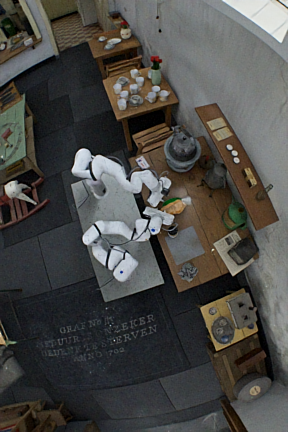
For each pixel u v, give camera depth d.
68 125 3.072
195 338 2.365
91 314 2.446
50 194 2.809
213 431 1.907
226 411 1.703
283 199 1.245
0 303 2.450
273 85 0.910
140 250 1.871
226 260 1.748
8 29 4.130
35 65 3.401
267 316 1.927
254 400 1.617
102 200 1.980
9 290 2.298
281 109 0.952
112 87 2.322
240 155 1.466
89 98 3.188
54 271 2.571
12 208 2.698
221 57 1.203
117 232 1.588
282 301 1.572
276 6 0.647
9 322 2.385
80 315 2.442
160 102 2.249
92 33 3.804
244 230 1.809
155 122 3.042
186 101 2.124
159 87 2.207
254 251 1.567
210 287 2.508
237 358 1.894
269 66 0.844
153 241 2.647
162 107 2.259
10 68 3.003
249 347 1.919
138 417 2.041
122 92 2.214
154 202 1.587
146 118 3.061
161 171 1.943
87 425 1.825
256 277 1.978
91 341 2.364
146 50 2.549
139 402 2.130
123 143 2.966
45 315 2.434
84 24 3.880
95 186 1.761
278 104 0.955
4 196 2.249
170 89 2.297
